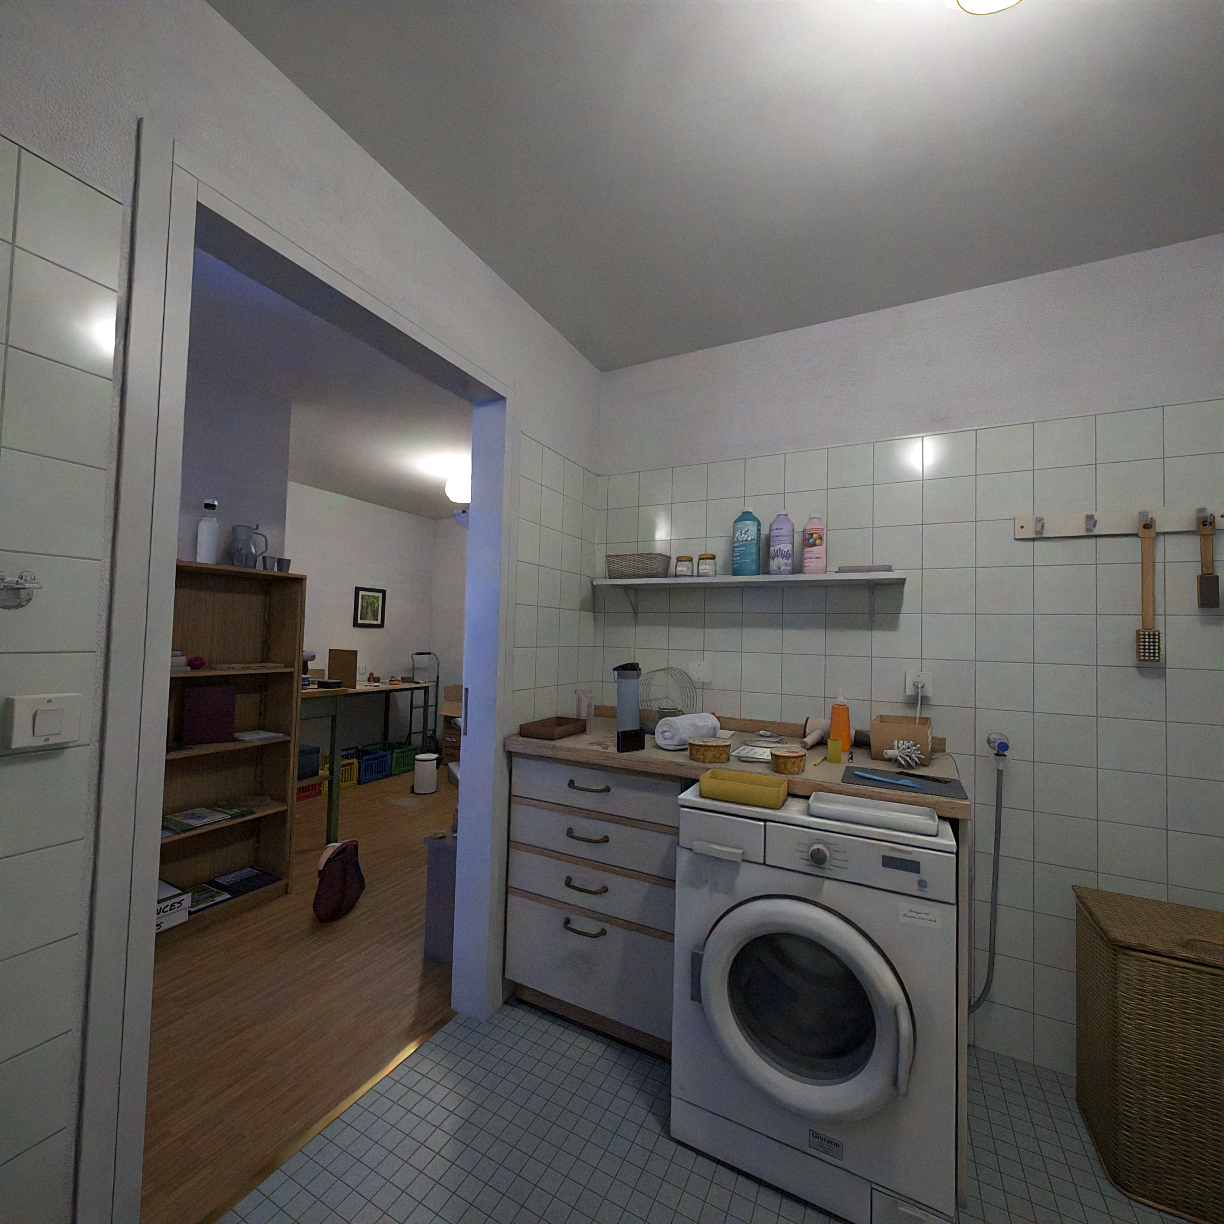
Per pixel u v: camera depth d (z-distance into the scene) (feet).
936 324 5.959
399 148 4.305
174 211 3.155
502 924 5.898
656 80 3.725
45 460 2.709
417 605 18.073
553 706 6.824
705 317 6.463
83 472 2.836
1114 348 5.259
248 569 7.682
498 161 4.399
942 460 5.873
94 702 2.886
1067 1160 4.318
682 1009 4.368
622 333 6.852
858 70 3.625
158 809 3.110
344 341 7.222
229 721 7.771
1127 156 4.203
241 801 8.151
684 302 6.184
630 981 5.181
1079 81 3.657
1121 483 5.189
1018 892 5.410
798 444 6.572
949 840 3.615
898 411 6.092
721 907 4.262
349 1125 4.454
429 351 4.948
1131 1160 4.029
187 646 7.797
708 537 7.032
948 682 5.758
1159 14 3.259
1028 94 3.752
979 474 5.714
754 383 6.850
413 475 13.386
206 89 3.332
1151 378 5.126
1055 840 5.296
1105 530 5.182
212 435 8.109
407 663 17.718
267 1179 4.001
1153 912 4.530
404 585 17.583
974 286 5.774
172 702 7.639
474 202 4.826
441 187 4.672
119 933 2.956
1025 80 3.660
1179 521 4.948
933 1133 3.565
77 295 2.810
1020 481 5.550
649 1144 4.358
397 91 3.850
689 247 5.311
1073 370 5.396
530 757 5.809
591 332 6.849
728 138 4.143
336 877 7.579
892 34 3.405
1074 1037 5.168
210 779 8.075
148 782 3.067
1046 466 5.458
